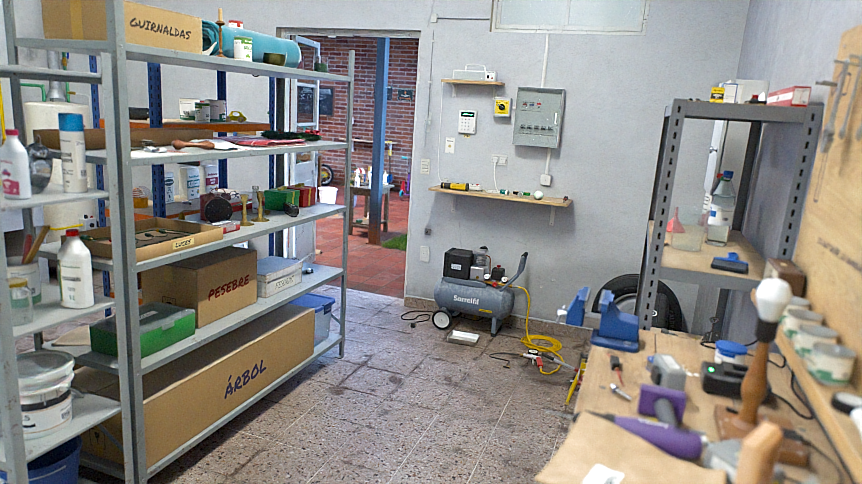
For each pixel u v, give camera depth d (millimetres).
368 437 2739
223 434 2684
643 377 1472
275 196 3075
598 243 3967
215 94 4809
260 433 2712
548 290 4150
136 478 2124
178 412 2294
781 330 1317
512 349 3871
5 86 4364
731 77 3510
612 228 3917
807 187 1683
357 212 8306
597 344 1650
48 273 4327
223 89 3518
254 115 4717
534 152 4000
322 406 2988
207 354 2556
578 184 3939
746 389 1185
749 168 2463
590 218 3954
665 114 2422
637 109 3724
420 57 4150
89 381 2254
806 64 1899
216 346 2642
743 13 3427
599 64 3751
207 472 2408
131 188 1909
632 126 3753
